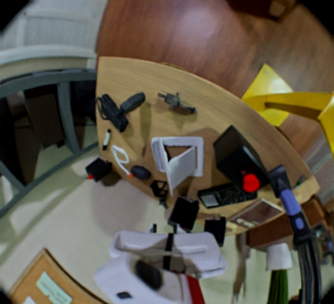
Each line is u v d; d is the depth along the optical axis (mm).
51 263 129
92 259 224
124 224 371
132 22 518
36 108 194
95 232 300
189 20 412
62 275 123
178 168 225
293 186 162
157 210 472
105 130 366
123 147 372
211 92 170
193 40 529
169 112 231
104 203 400
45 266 109
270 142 160
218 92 164
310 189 132
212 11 292
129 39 658
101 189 439
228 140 134
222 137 164
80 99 584
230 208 313
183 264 110
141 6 373
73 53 586
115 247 116
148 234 166
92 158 541
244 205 279
